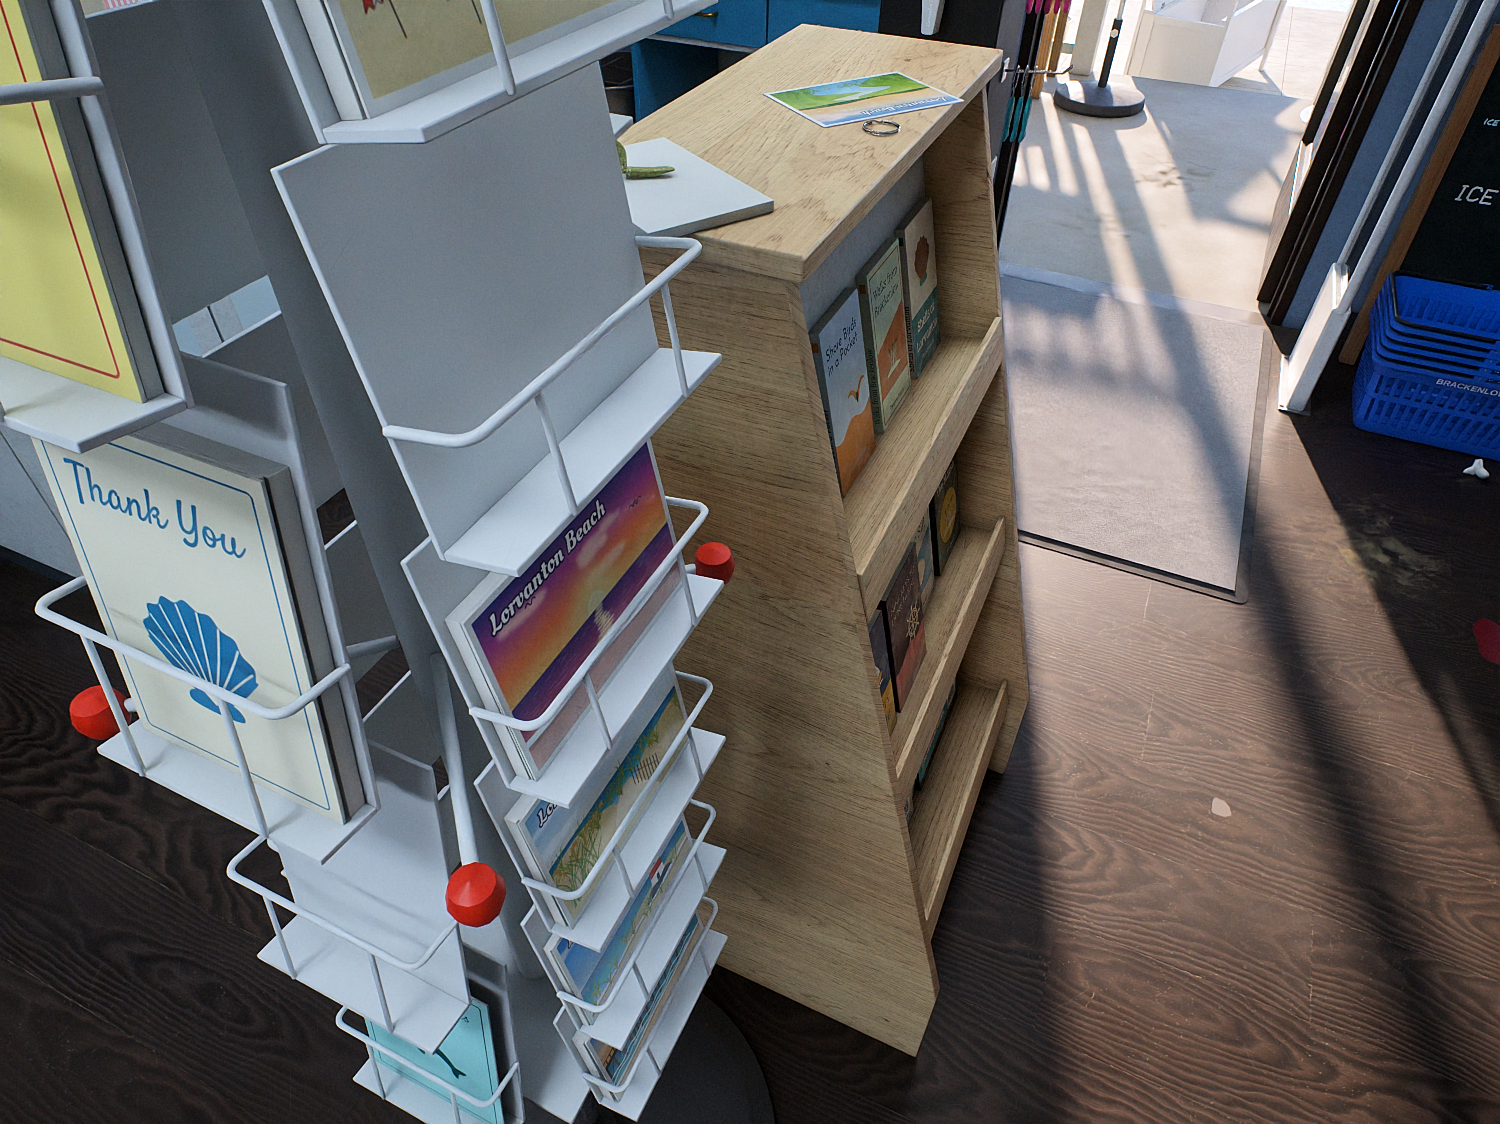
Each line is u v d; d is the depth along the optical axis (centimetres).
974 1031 134.6
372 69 24.0
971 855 155.1
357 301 28.8
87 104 23.7
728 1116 123.2
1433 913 148.6
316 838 41.5
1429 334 223.0
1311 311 261.8
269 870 151.6
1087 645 189.9
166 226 44.4
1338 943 144.8
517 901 73.9
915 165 104.0
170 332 27.1
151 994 137.0
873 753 91.9
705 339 69.2
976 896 149.8
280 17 22.6
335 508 218.9
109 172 24.6
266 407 32.2
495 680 40.2
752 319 66.3
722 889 124.6
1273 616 196.6
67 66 23.4
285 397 31.6
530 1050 78.9
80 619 191.9
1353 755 170.8
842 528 76.2
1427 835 158.9
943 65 93.3
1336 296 238.8
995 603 142.6
